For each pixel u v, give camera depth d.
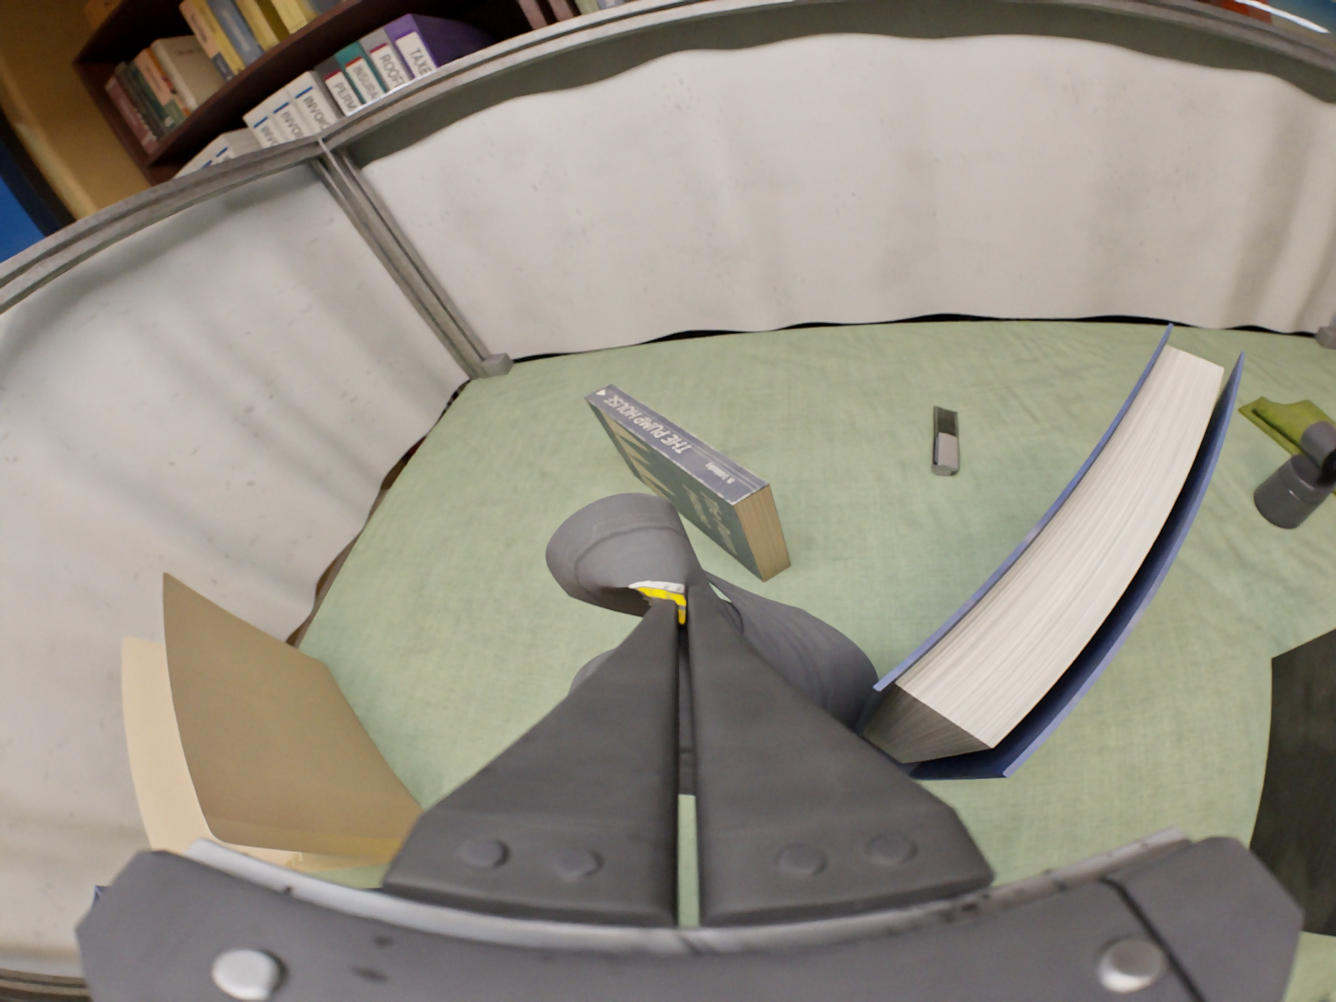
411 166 0.534
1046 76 0.298
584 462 0.618
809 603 0.414
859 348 0.655
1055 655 0.123
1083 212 0.449
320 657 0.492
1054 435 0.465
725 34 0.344
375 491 0.691
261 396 0.503
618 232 0.634
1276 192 0.281
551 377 0.796
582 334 0.801
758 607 0.208
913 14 0.278
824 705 0.197
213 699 0.241
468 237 0.656
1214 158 0.297
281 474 0.524
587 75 0.412
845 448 0.529
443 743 0.387
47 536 0.257
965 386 0.553
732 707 0.067
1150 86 0.254
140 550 0.351
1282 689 0.199
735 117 0.447
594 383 0.747
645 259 0.680
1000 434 0.487
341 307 0.601
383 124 0.440
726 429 0.597
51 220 0.402
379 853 0.226
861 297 0.663
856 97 0.394
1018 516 0.414
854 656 0.248
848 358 0.644
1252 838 0.137
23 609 0.216
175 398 0.386
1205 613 0.284
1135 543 0.138
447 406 1.098
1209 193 0.345
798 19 0.310
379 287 0.667
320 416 0.602
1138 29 0.187
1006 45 0.278
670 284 0.721
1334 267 0.321
